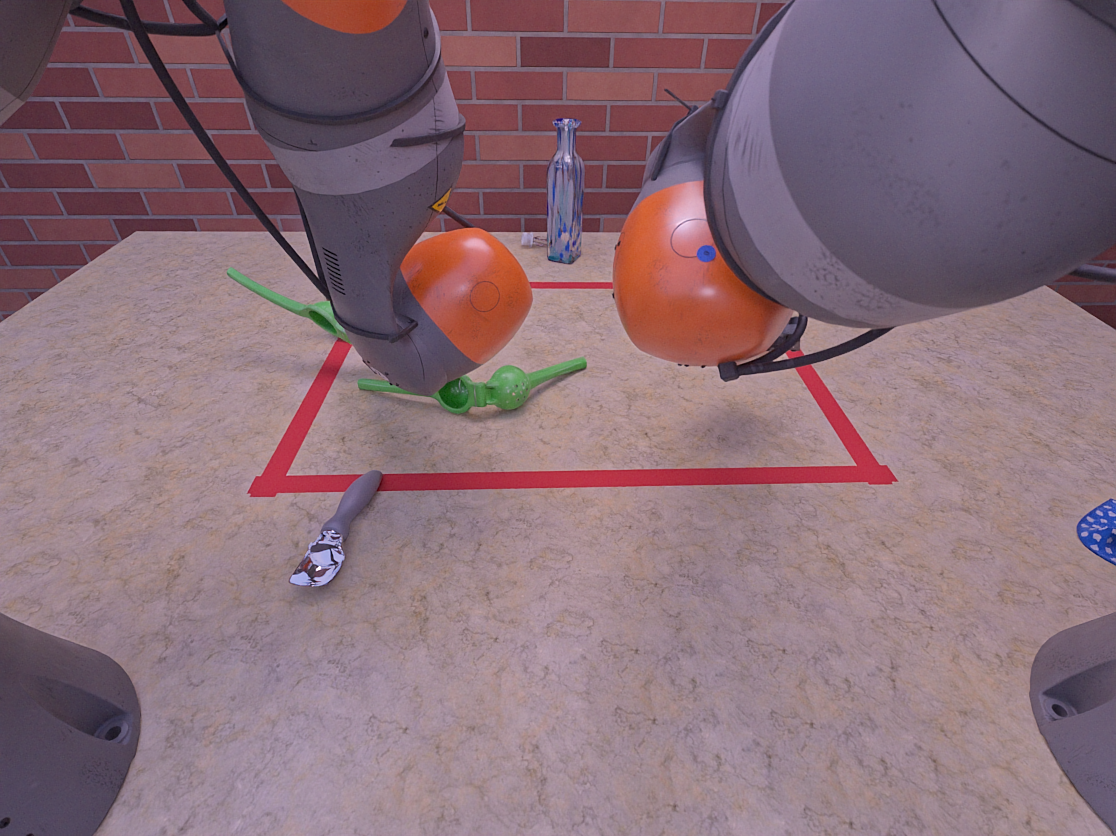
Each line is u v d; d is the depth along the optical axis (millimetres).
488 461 724
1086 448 758
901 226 175
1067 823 424
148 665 510
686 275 339
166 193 1479
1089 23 133
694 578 590
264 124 370
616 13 1287
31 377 854
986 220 162
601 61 1342
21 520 638
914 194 167
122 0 327
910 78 155
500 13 1278
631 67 1352
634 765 451
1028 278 179
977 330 1003
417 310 515
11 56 248
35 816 378
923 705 491
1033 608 567
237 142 1414
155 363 888
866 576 594
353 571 591
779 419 798
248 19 302
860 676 510
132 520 641
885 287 199
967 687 504
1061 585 589
